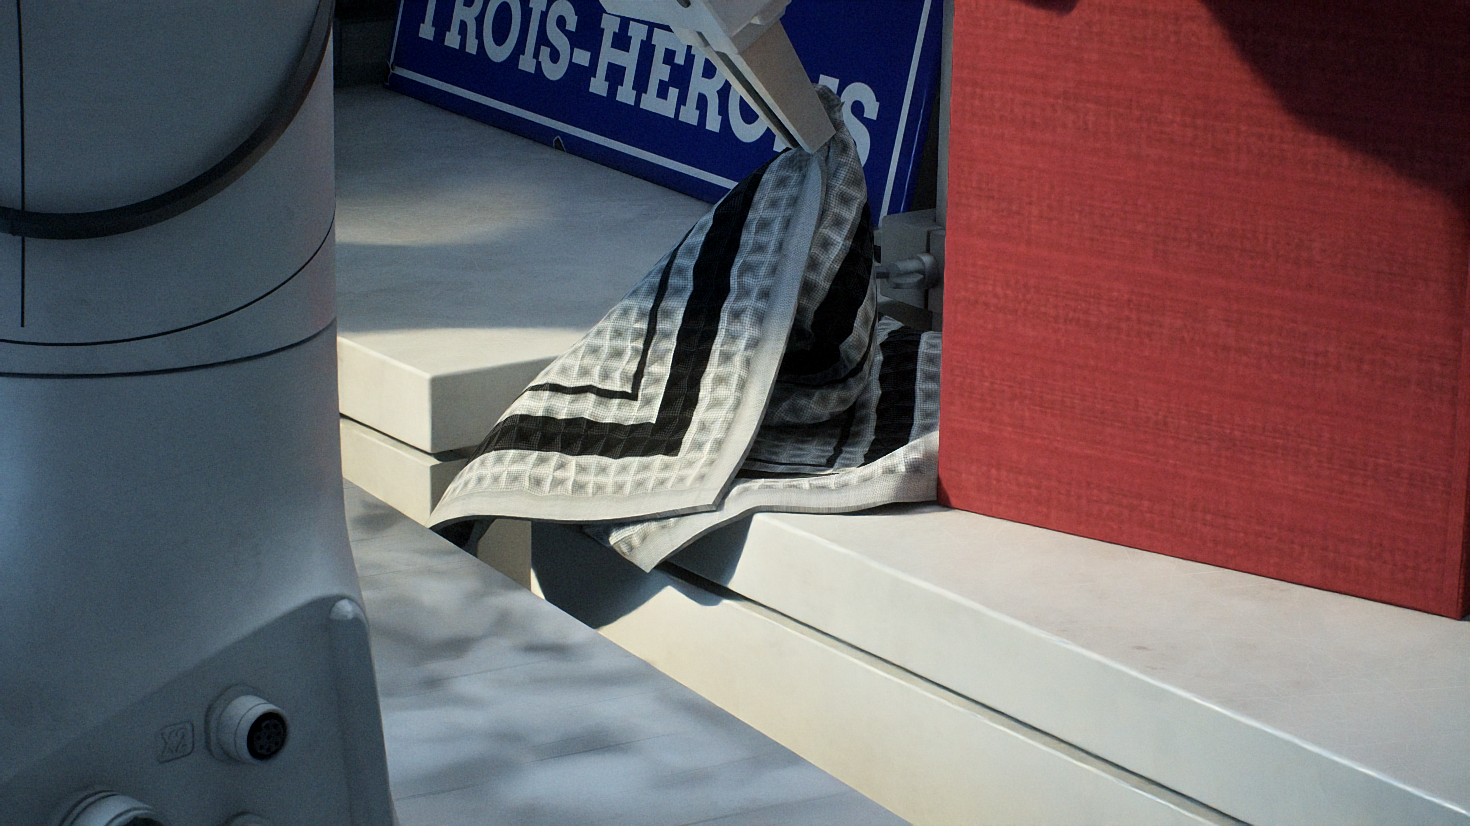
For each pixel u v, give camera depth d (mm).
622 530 1170
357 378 1344
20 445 723
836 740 1121
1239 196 1056
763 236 1193
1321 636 1027
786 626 1137
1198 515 1089
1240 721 961
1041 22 1084
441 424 1308
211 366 734
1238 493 1078
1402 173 1022
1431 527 1041
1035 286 1106
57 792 709
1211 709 970
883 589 1087
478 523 1225
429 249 1505
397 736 908
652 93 1647
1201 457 1084
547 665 964
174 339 726
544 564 1253
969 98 1105
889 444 1203
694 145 1614
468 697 937
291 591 748
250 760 731
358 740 763
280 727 735
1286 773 949
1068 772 1027
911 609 1076
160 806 730
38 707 707
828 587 1110
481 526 1225
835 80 1523
